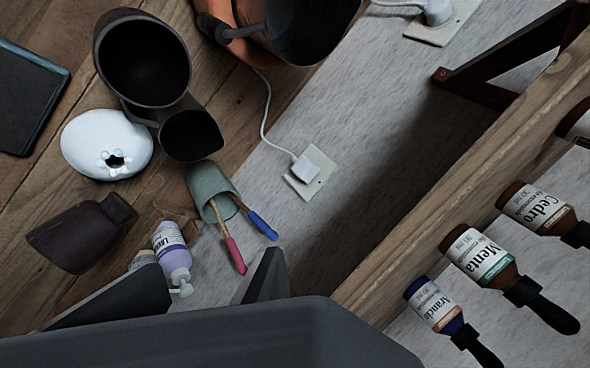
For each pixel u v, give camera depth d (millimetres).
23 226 438
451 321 240
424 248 209
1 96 322
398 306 305
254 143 593
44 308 547
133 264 529
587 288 271
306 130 539
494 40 394
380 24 521
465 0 431
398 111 442
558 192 304
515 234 312
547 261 291
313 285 428
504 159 185
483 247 209
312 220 466
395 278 215
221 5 323
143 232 514
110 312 81
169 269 476
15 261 464
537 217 231
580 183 297
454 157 373
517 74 364
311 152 505
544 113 174
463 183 185
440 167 379
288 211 501
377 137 448
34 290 513
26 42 325
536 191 238
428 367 317
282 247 483
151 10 367
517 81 361
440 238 220
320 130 520
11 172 389
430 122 407
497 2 410
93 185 458
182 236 543
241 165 609
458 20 425
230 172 603
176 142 432
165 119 350
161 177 518
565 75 174
